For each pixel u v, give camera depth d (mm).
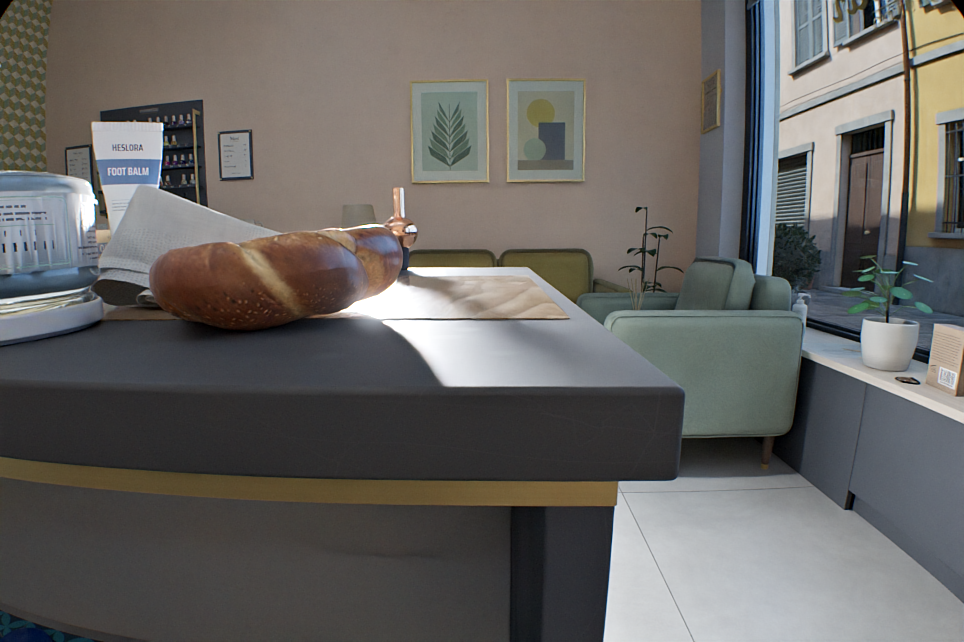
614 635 1012
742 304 1705
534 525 167
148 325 204
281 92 3017
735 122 2648
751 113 2566
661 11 2863
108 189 359
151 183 374
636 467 115
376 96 3009
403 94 3003
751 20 2473
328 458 117
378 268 215
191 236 276
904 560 1165
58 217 174
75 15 2930
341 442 116
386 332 183
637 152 3027
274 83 3007
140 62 2993
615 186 3069
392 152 3070
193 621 443
